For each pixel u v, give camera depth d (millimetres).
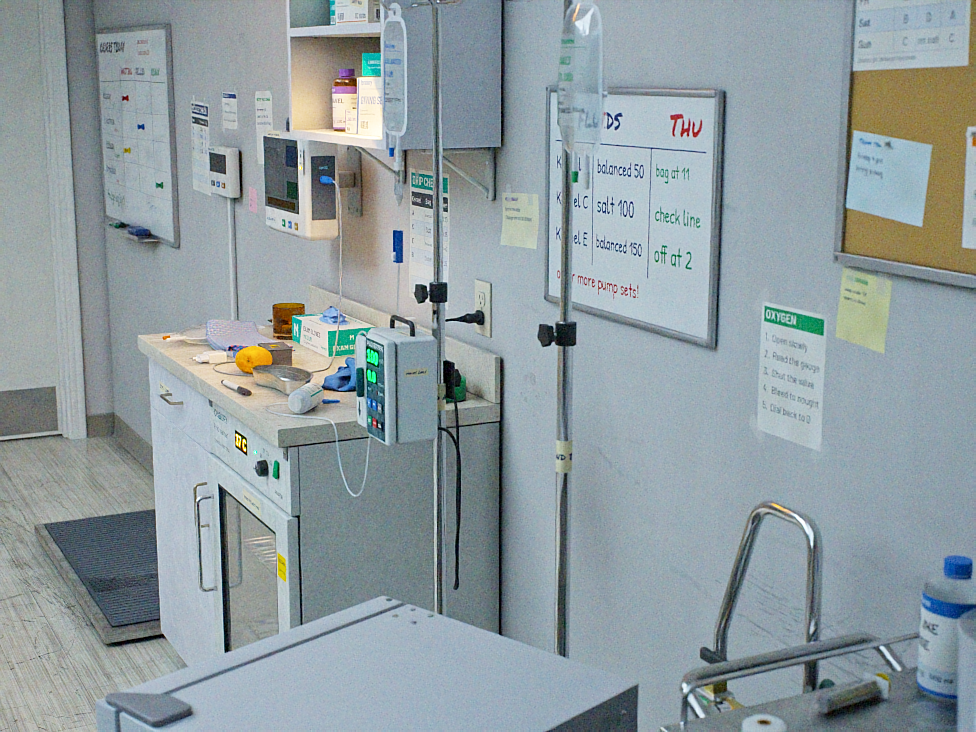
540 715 1704
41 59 6069
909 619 1985
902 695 1751
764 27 2149
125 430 6229
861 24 1946
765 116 2166
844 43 1972
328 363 3414
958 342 1858
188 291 5140
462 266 3137
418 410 2584
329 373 3304
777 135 2145
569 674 1819
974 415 1844
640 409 2549
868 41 1937
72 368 6295
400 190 2659
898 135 1904
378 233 3539
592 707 1728
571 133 2058
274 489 2927
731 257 2272
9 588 4547
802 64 2080
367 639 1930
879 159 1938
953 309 1860
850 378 2049
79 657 4019
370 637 1937
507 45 2866
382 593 2974
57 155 6112
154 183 5367
